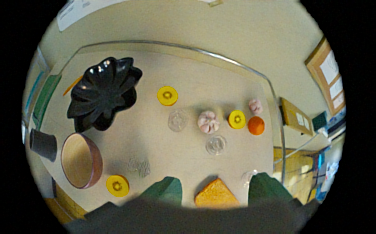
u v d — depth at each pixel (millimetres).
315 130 388
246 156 264
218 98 327
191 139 264
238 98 342
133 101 220
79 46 299
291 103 422
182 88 321
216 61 374
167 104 260
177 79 333
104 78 272
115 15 210
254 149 276
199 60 387
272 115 600
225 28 244
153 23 262
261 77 372
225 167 246
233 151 266
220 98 328
